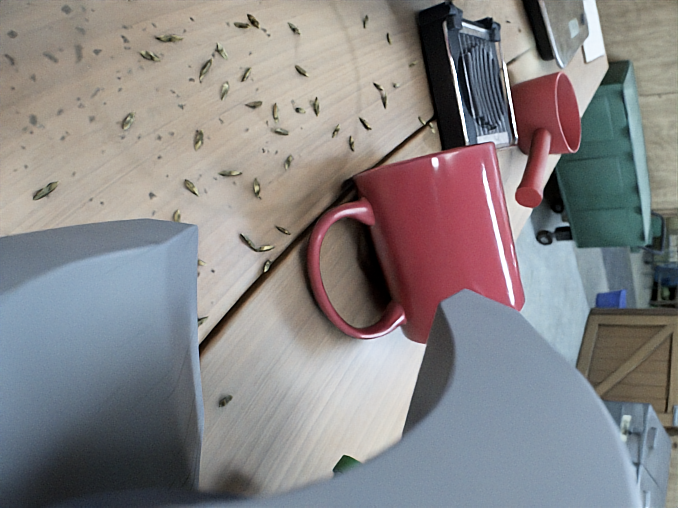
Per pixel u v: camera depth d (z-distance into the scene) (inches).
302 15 6.31
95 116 3.36
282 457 6.40
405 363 9.98
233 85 5.27
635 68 91.42
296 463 6.68
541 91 14.62
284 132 6.31
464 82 10.72
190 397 2.87
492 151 7.76
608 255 204.95
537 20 17.11
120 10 3.33
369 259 8.77
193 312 2.89
